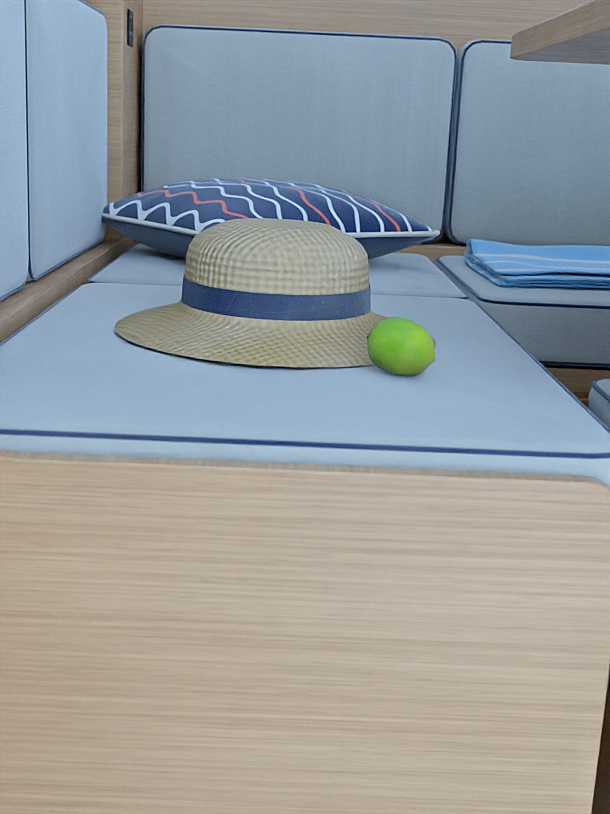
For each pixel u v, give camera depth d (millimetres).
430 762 795
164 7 1947
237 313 1016
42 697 781
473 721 786
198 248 1049
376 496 744
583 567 757
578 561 756
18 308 1138
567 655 774
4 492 742
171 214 1572
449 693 781
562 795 802
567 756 794
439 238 2051
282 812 805
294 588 760
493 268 1595
